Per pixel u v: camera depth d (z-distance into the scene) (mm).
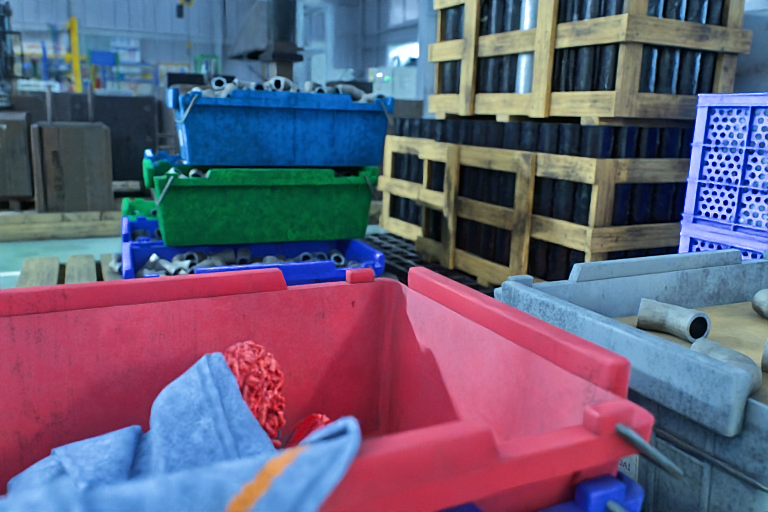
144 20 15947
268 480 281
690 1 1700
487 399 561
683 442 551
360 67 26621
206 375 471
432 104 2349
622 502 401
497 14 2027
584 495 392
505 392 539
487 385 561
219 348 640
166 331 615
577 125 1723
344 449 299
